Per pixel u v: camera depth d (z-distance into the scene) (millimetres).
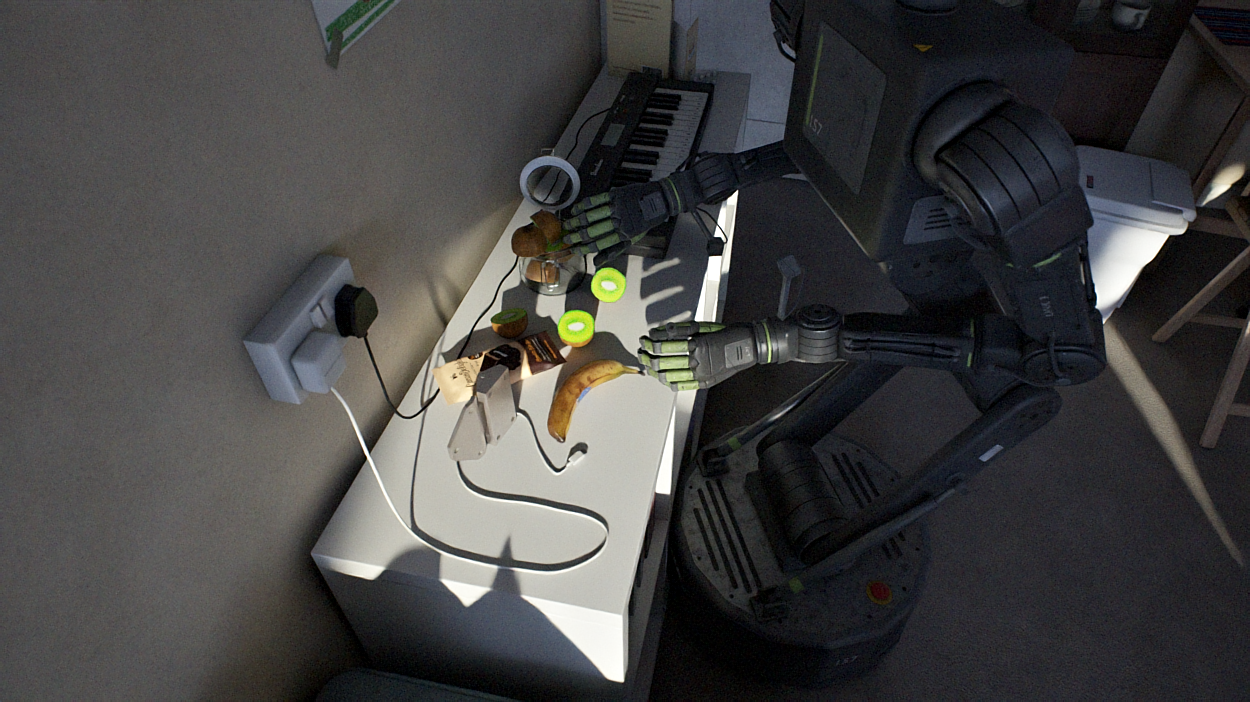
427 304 1098
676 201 1116
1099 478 1861
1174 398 2066
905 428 1972
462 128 1128
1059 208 669
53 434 527
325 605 935
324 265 794
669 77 1763
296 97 734
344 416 913
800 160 980
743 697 1458
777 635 1297
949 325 945
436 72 1018
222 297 673
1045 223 677
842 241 2598
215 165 641
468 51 1109
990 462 1217
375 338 960
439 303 1139
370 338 947
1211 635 1564
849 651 1328
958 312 994
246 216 689
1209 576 1665
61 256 513
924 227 819
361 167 868
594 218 1082
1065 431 1972
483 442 945
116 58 532
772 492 1437
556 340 1116
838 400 1429
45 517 530
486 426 957
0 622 508
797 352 1001
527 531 873
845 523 1289
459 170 1140
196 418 663
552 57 1504
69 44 496
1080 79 2248
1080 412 2023
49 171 495
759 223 2674
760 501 1453
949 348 926
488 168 1254
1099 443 1944
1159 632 1567
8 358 486
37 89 479
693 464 1566
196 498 678
